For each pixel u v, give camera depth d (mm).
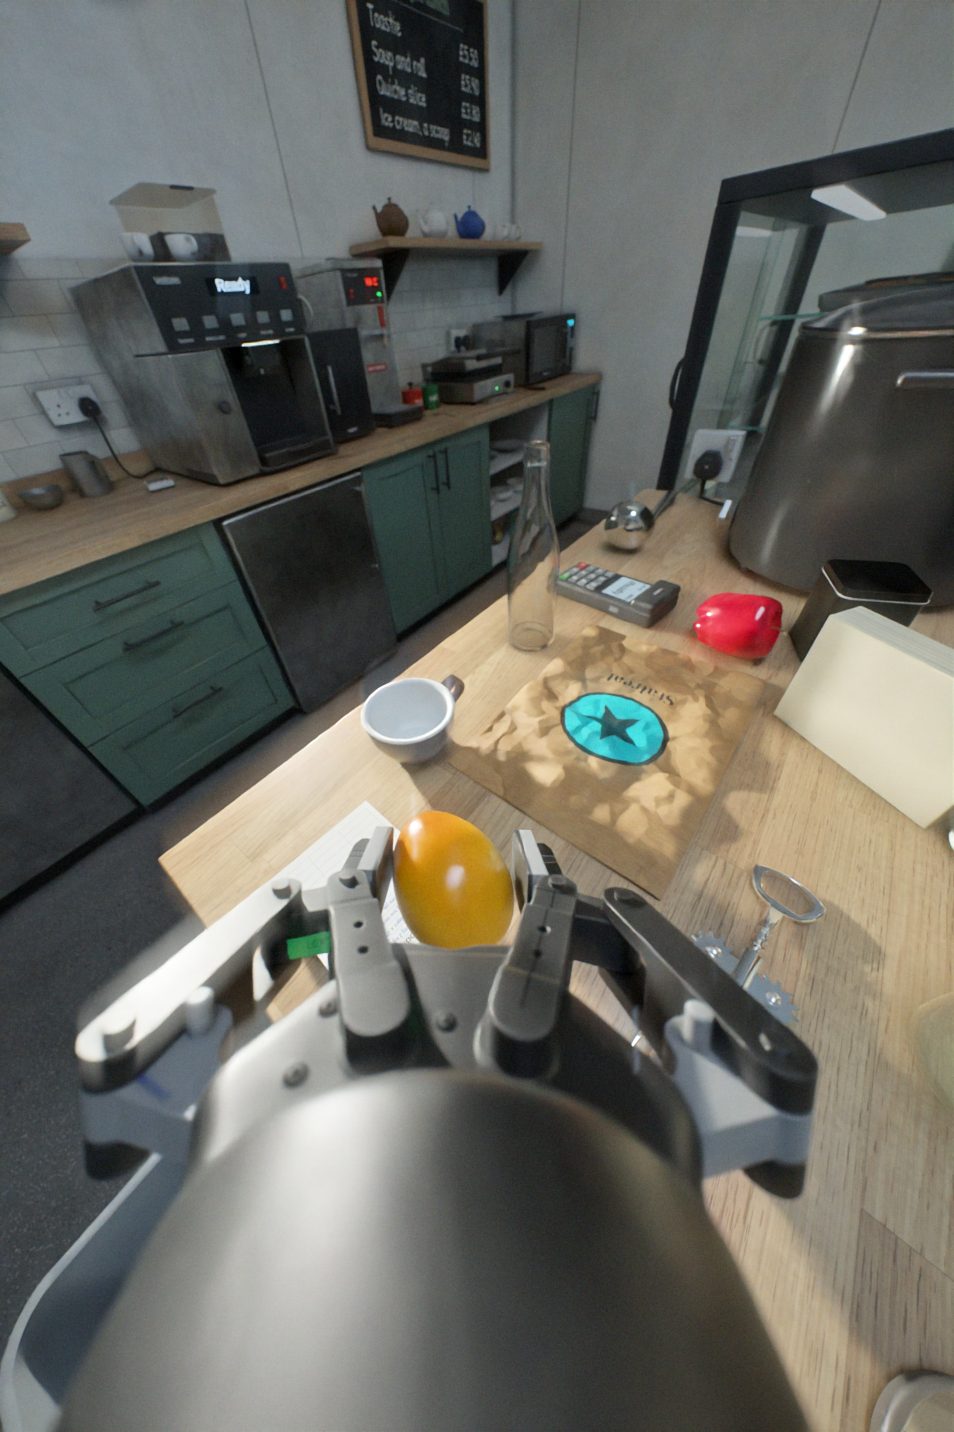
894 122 1566
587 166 2132
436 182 2029
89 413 1373
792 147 1731
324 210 1720
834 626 377
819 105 1642
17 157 1137
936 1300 194
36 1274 781
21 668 1053
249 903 119
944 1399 166
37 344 1275
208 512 1218
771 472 596
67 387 1335
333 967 108
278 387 1450
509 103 2167
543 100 2103
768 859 346
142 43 1225
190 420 1216
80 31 1140
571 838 372
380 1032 72
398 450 1643
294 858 381
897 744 355
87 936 1224
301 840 394
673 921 318
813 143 1696
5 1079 996
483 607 2392
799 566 598
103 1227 415
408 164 1902
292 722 1820
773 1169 76
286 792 436
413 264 2083
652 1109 69
